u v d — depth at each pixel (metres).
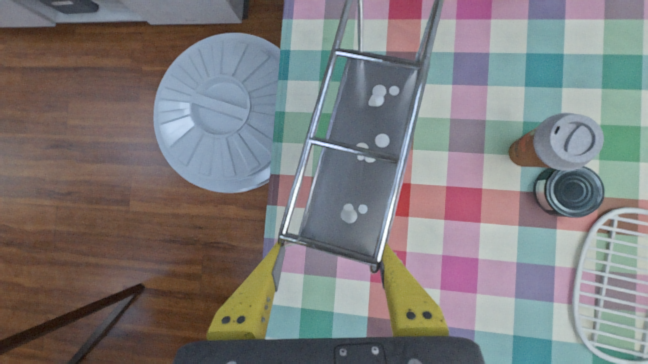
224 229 1.467
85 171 1.581
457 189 0.504
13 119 1.655
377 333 0.507
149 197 1.527
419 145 0.516
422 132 0.516
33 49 1.664
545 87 0.496
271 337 0.529
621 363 0.450
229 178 0.877
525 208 0.489
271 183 0.545
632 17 0.485
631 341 0.450
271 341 0.131
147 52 1.574
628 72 0.481
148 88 1.562
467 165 0.504
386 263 0.177
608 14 0.490
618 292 0.466
